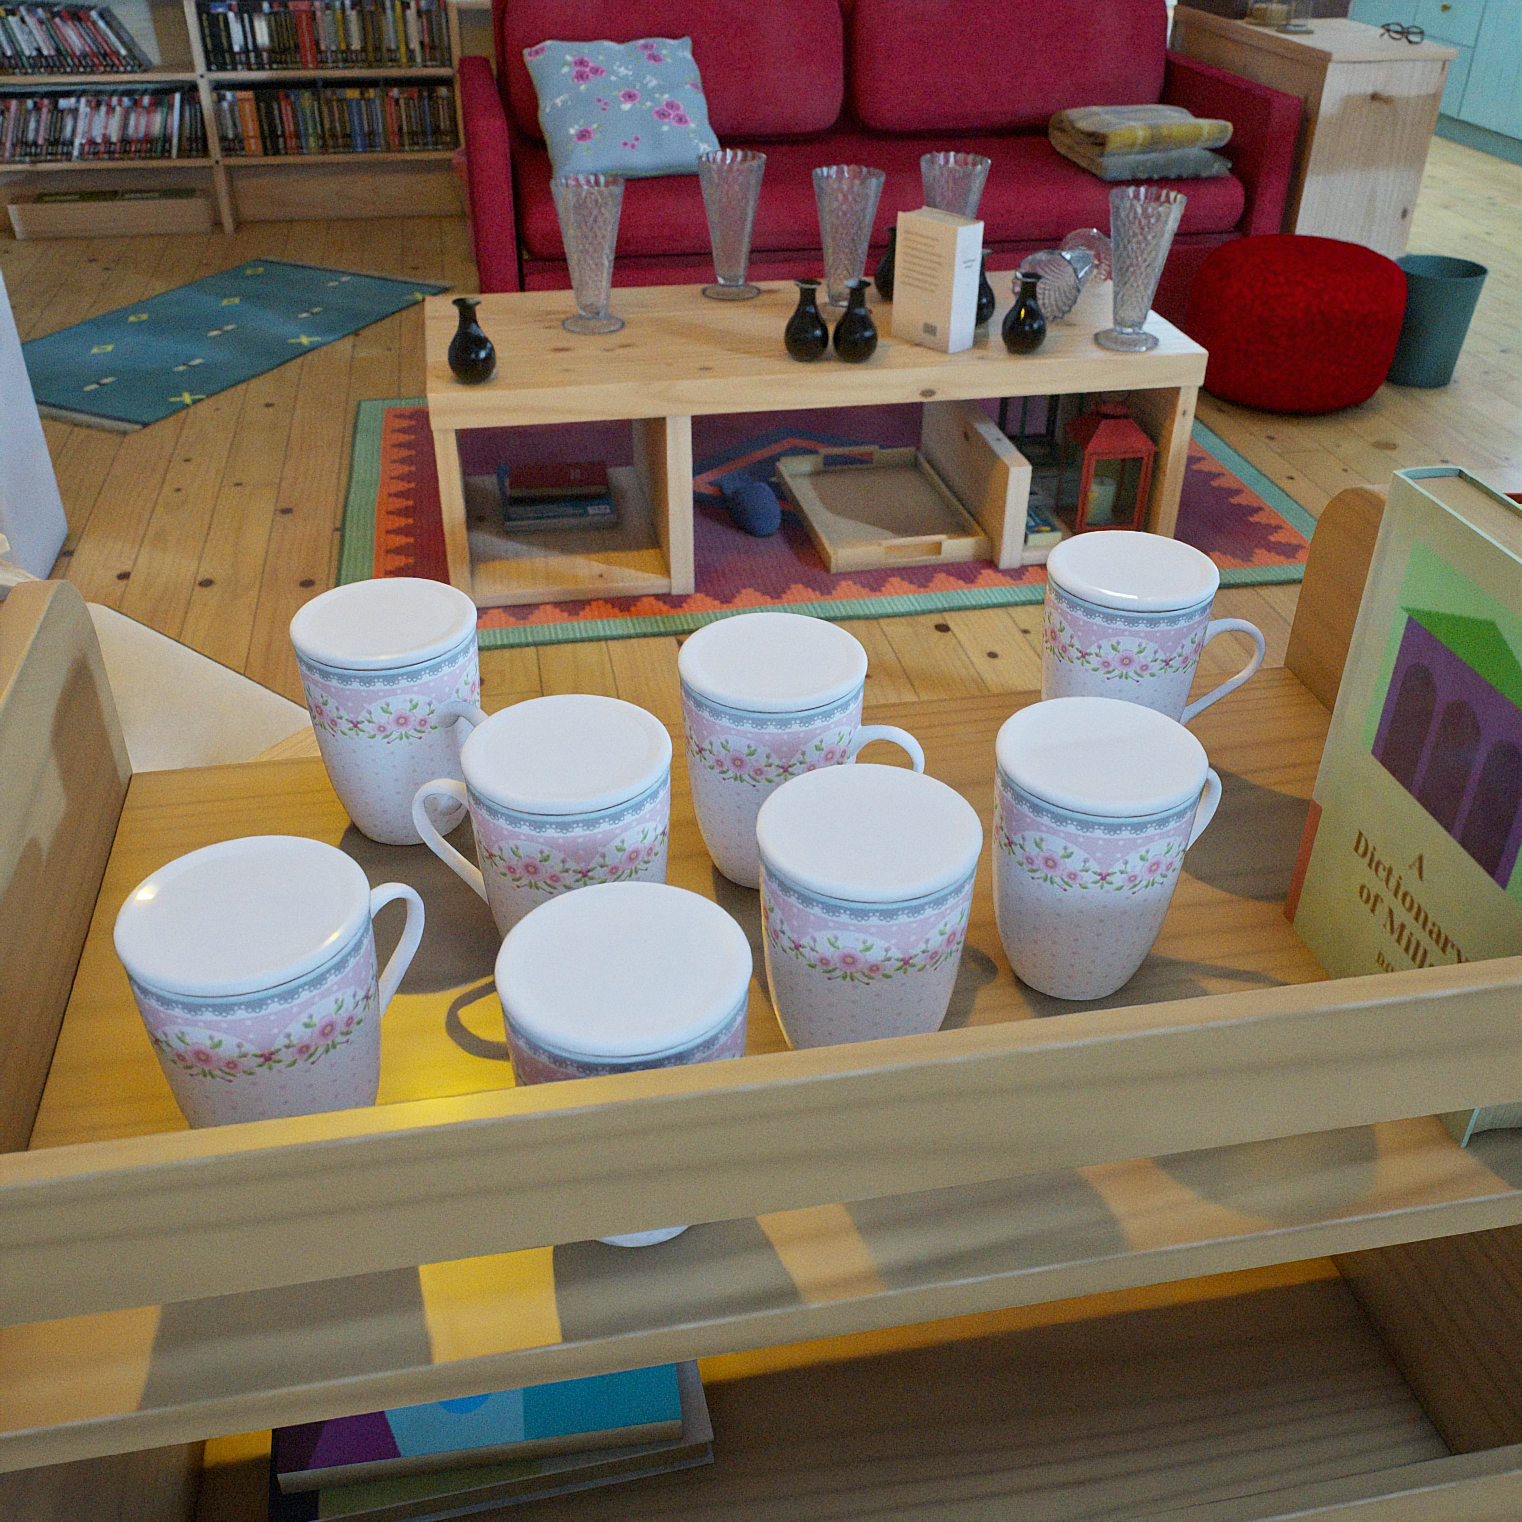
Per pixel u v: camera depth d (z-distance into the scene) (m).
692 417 3.445
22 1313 0.454
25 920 0.607
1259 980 0.670
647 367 2.538
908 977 0.565
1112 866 0.600
